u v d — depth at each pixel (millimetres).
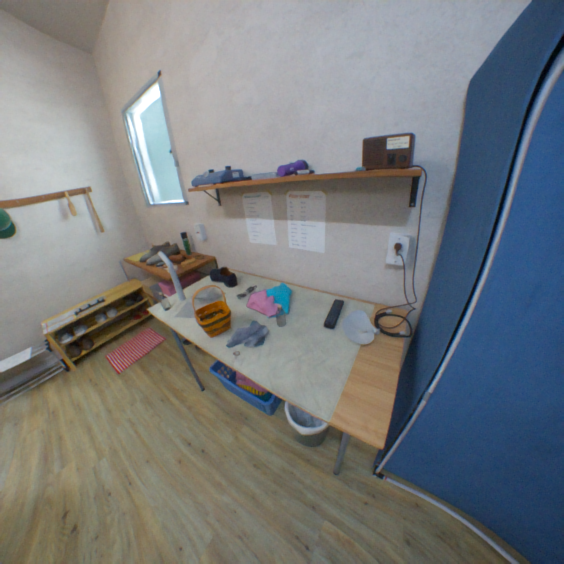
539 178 211
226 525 674
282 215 1029
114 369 1518
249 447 991
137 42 1053
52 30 1171
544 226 226
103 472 838
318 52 626
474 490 491
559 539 410
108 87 1445
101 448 948
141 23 972
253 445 1000
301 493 777
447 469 520
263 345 745
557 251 226
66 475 821
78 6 1056
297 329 807
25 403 1181
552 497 370
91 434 1016
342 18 539
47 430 1017
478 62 428
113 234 1914
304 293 1047
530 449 352
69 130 1409
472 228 357
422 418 494
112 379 1423
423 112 553
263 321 873
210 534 647
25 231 1303
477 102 387
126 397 1281
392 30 492
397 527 620
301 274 1125
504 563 554
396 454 629
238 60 789
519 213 238
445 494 575
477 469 452
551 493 368
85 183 1614
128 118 1518
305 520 679
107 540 643
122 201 1928
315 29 593
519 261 259
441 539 584
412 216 705
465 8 404
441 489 577
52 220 1452
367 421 464
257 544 618
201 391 1330
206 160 1160
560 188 203
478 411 391
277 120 827
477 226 331
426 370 496
